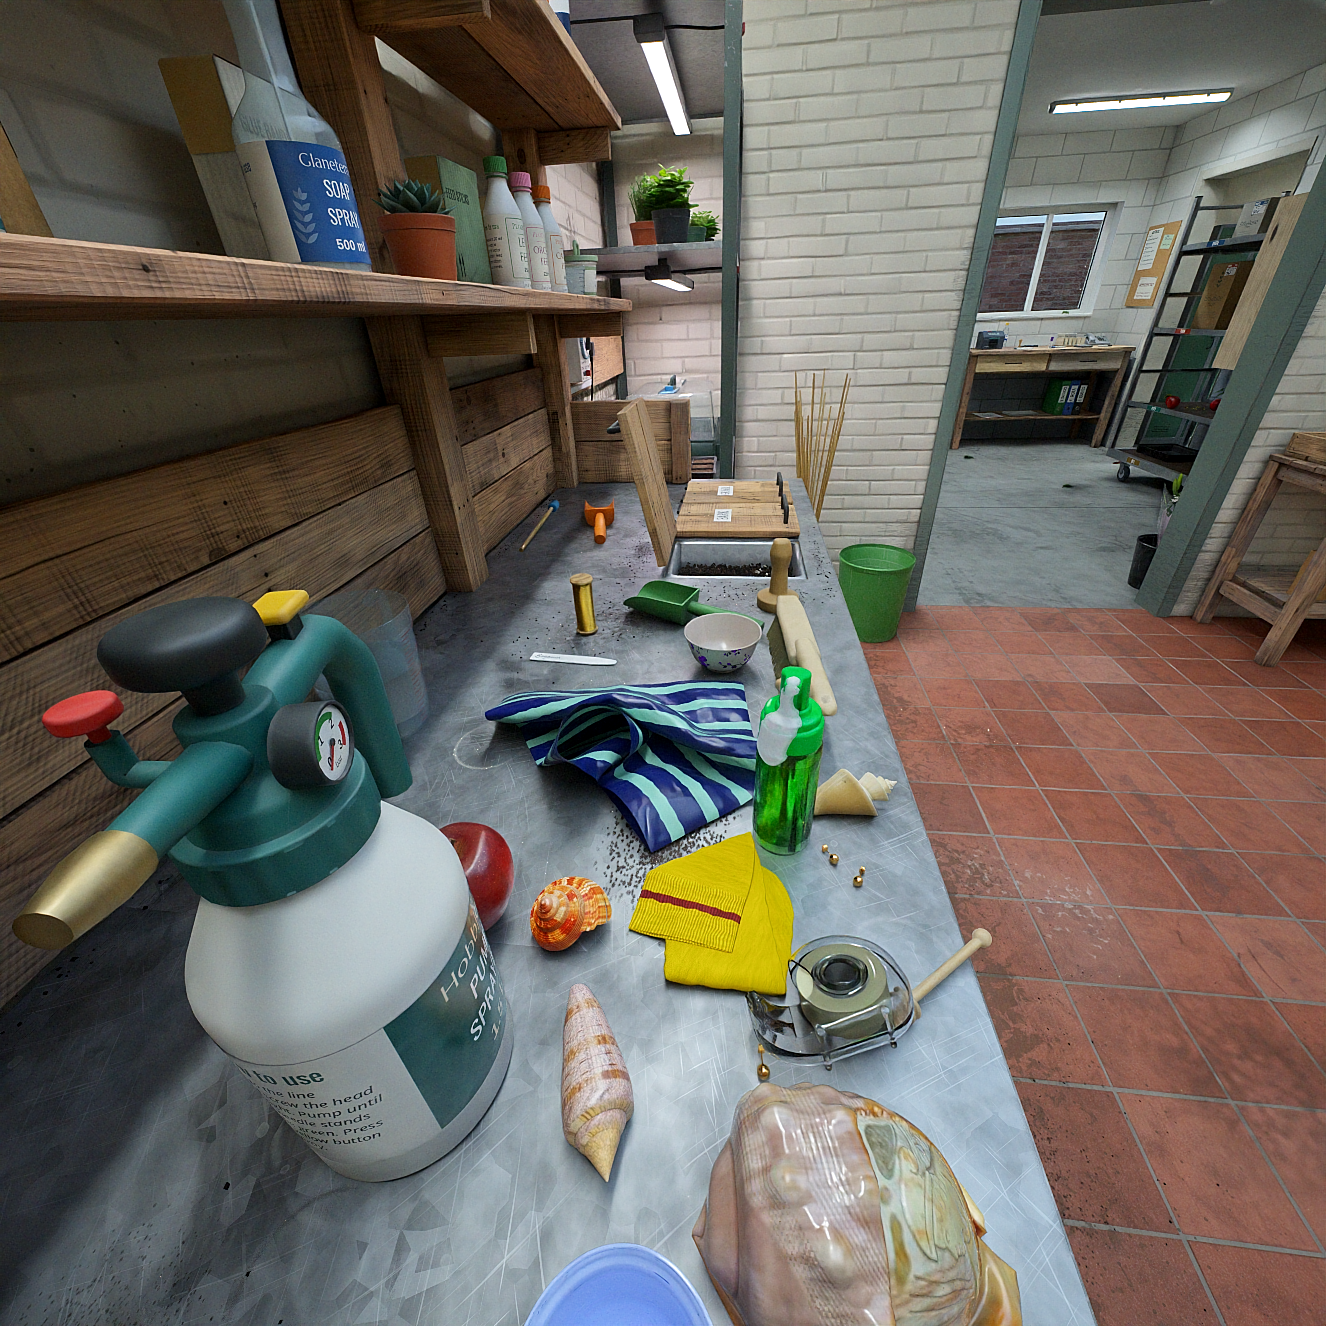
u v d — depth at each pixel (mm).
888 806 519
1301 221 1991
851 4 1760
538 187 945
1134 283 5305
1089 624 2613
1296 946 1293
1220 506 2369
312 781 211
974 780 1786
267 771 215
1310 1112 1030
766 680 703
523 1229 285
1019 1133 311
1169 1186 953
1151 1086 1075
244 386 607
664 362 2345
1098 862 1509
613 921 430
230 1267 277
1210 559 2494
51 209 431
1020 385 5951
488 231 805
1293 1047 1120
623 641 802
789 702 406
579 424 1504
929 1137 311
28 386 424
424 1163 303
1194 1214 922
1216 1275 862
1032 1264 268
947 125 1879
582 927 402
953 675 2295
